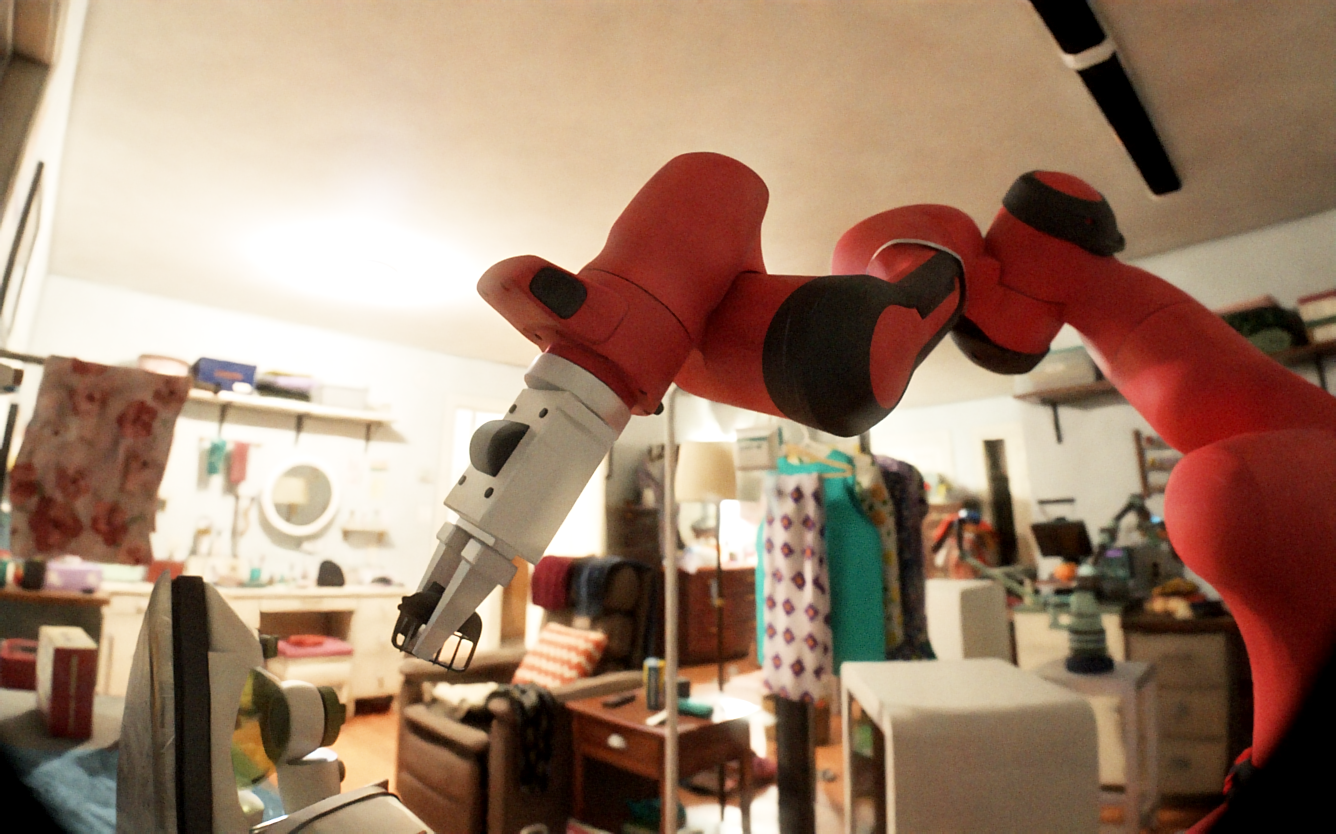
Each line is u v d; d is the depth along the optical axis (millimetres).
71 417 1060
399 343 5182
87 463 1064
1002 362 694
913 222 613
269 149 2441
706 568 5995
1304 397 469
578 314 379
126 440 1109
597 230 3121
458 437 7526
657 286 401
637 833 2068
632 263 408
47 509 1003
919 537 2049
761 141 2378
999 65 1947
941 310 499
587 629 2813
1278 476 392
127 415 1122
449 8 1762
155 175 2617
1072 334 3550
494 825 2094
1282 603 382
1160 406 543
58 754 700
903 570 1996
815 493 1983
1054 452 3478
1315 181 2515
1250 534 387
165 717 327
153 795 308
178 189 2738
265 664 4014
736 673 5424
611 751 2100
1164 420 543
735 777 2961
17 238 1621
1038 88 2045
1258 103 2039
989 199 2779
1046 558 3374
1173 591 2706
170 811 305
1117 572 2955
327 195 2800
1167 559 2967
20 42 1210
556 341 405
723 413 7591
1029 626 2918
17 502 971
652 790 2375
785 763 2320
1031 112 2170
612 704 2215
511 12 1778
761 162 2517
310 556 4381
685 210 424
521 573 7199
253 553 4147
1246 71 1888
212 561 3859
